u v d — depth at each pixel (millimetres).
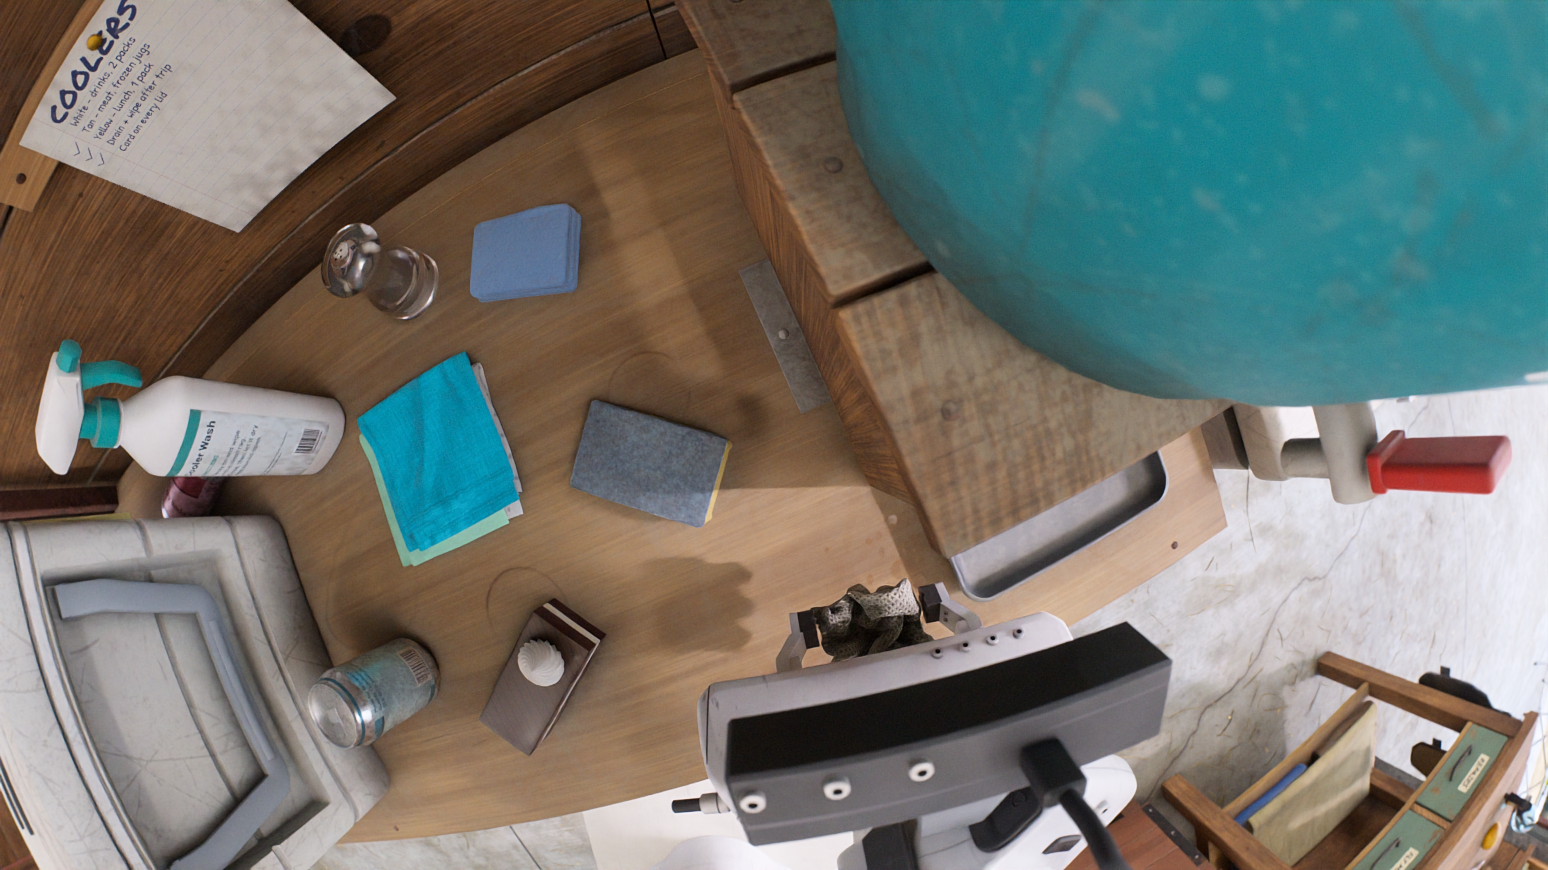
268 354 407
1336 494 126
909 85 94
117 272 212
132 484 404
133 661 183
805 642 307
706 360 407
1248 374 90
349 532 405
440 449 393
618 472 371
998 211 100
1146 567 406
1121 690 121
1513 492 1212
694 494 371
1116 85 54
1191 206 61
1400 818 537
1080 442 167
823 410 407
